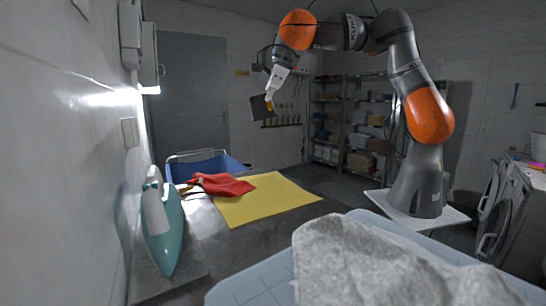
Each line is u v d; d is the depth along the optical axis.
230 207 0.514
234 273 0.297
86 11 0.224
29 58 0.114
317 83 3.432
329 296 0.230
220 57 2.138
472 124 1.710
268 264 0.299
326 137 3.383
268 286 0.254
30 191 0.104
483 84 1.563
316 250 0.325
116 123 0.387
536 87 1.218
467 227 1.472
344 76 2.650
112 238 0.243
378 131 2.752
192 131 2.154
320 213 0.491
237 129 2.667
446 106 0.510
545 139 0.808
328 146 3.693
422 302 0.198
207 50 2.029
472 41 1.563
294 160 3.481
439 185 0.590
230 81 2.443
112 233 0.248
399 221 0.592
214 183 0.634
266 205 0.531
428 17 1.856
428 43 1.930
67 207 0.148
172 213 0.347
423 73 0.557
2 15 0.087
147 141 1.071
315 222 0.388
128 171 0.444
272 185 0.668
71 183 0.163
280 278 0.269
